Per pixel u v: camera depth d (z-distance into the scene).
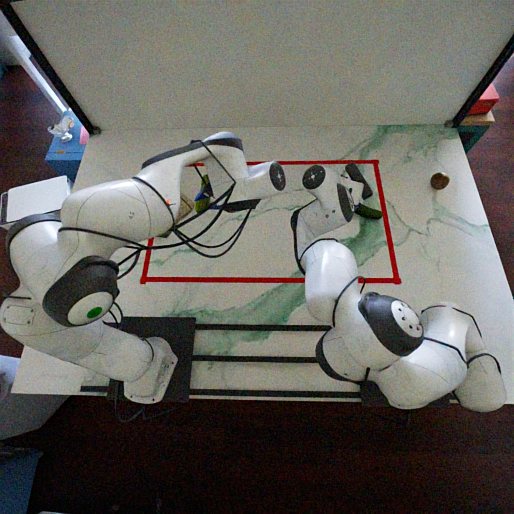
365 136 1.397
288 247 1.188
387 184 1.287
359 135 1.401
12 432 1.461
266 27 1.029
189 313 1.099
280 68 1.167
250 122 1.422
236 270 1.158
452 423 1.617
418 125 1.411
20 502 1.451
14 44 1.834
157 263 1.183
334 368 0.539
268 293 1.117
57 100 2.233
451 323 0.638
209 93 1.277
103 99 1.312
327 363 0.546
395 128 1.409
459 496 1.488
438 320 0.656
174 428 1.662
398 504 1.487
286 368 1.011
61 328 0.484
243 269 1.159
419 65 1.144
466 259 1.138
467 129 1.485
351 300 0.516
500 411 1.629
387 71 1.170
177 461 1.599
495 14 0.967
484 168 2.267
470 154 2.324
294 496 1.518
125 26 1.032
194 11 0.987
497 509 1.456
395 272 1.129
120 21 1.018
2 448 1.539
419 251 1.159
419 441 1.590
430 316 0.680
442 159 1.328
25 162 2.473
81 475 1.589
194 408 1.698
